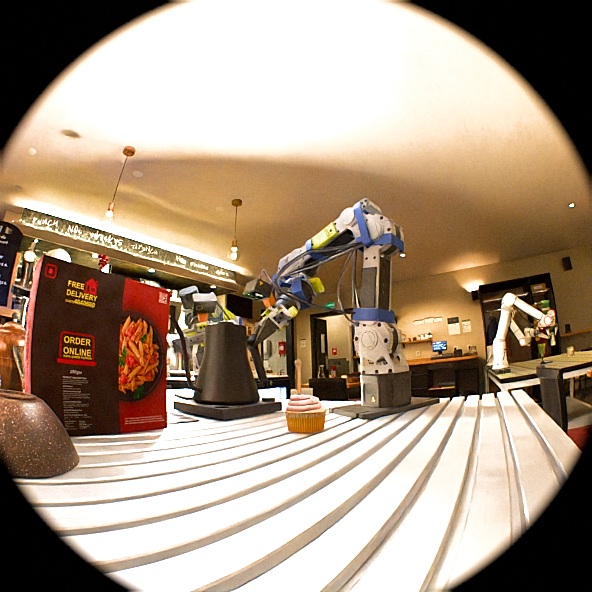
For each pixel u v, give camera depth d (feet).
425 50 3.093
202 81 4.004
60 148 4.653
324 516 0.457
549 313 5.501
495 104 3.857
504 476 0.443
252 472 0.735
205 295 2.538
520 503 0.328
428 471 0.671
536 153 4.865
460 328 14.373
